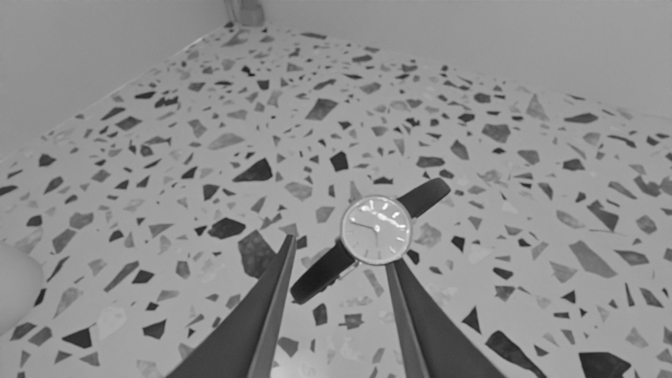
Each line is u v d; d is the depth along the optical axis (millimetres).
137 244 375
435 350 77
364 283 337
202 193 420
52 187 435
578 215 382
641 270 337
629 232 366
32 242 381
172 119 520
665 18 410
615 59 466
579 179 416
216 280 344
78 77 516
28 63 454
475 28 529
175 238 378
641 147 449
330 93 552
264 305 93
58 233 388
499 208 392
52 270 357
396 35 605
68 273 354
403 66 599
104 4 509
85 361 298
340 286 336
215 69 612
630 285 327
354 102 534
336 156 456
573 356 288
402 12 569
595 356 288
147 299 333
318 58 626
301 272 347
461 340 80
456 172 430
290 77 587
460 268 344
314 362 292
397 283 105
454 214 388
